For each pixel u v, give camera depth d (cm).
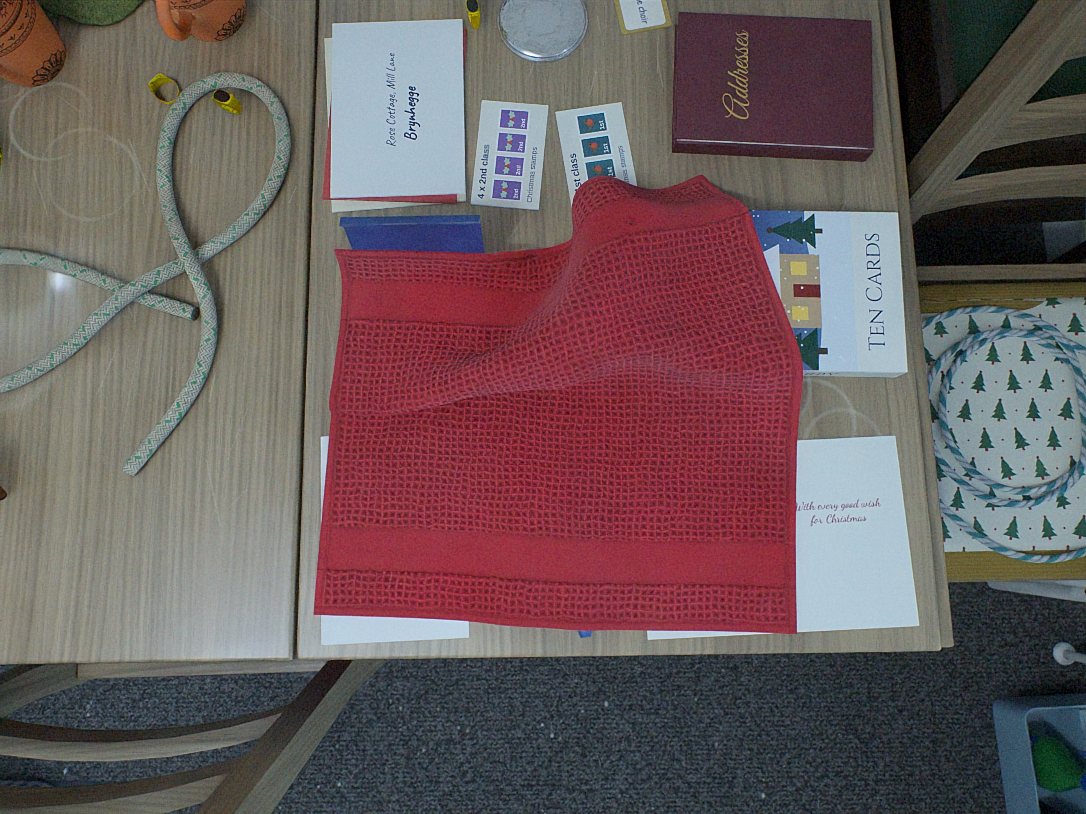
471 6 62.4
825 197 62.0
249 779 52.7
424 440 58.5
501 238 61.7
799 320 56.7
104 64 64.5
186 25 59.2
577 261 55.3
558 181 62.4
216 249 60.7
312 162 63.6
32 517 58.3
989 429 86.1
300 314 60.8
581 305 52.7
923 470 58.4
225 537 57.9
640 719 126.2
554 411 59.1
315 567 57.5
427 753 125.5
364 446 58.5
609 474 58.2
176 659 56.6
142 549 57.9
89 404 59.7
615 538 57.4
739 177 62.4
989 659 127.3
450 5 65.1
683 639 56.5
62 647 56.8
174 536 58.0
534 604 55.9
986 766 124.6
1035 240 139.2
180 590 57.3
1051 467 85.3
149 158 63.0
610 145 62.7
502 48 64.4
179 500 58.4
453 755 125.5
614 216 55.0
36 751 66.4
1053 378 87.0
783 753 125.2
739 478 58.0
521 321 59.3
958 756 124.9
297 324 60.6
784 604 56.5
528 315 59.5
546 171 62.6
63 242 61.9
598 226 55.2
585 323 52.5
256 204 61.0
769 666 127.4
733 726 125.9
